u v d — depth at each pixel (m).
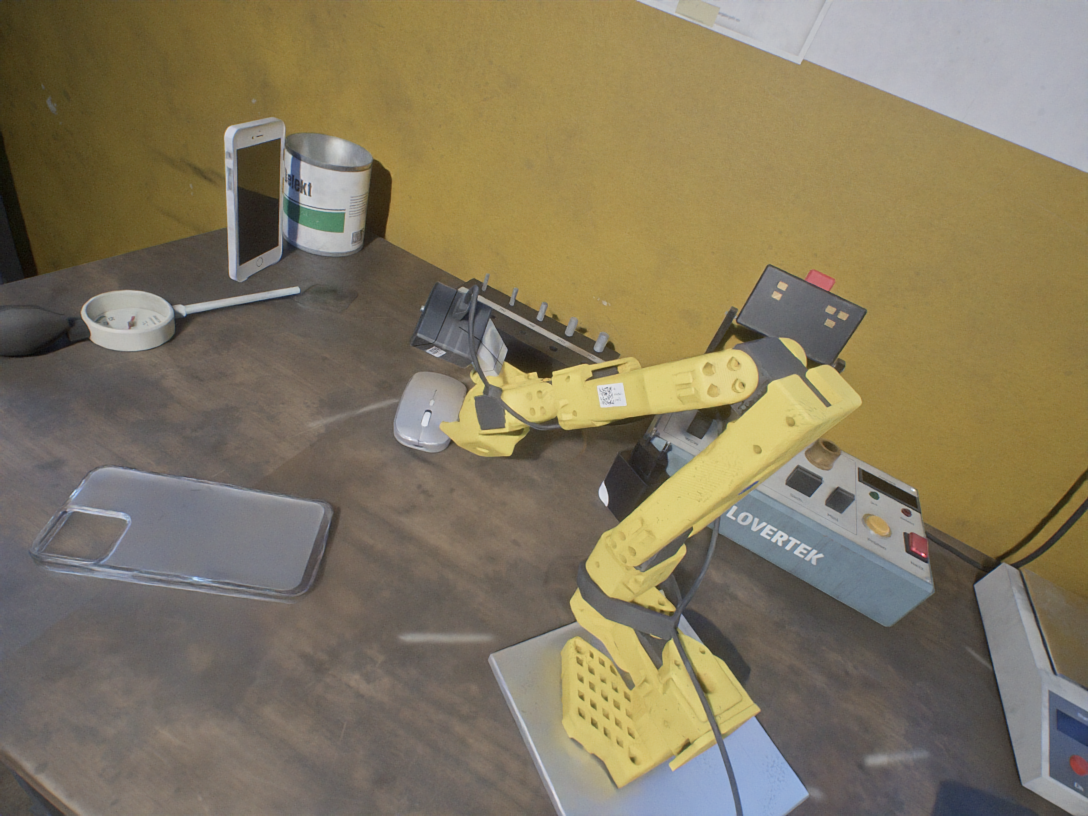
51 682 0.299
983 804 0.406
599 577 0.347
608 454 0.582
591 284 0.721
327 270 0.691
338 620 0.371
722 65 0.554
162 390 0.473
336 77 0.736
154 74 0.862
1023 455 0.602
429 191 0.757
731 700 0.319
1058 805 0.416
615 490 0.509
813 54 0.521
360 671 0.351
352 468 0.470
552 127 0.651
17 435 0.402
